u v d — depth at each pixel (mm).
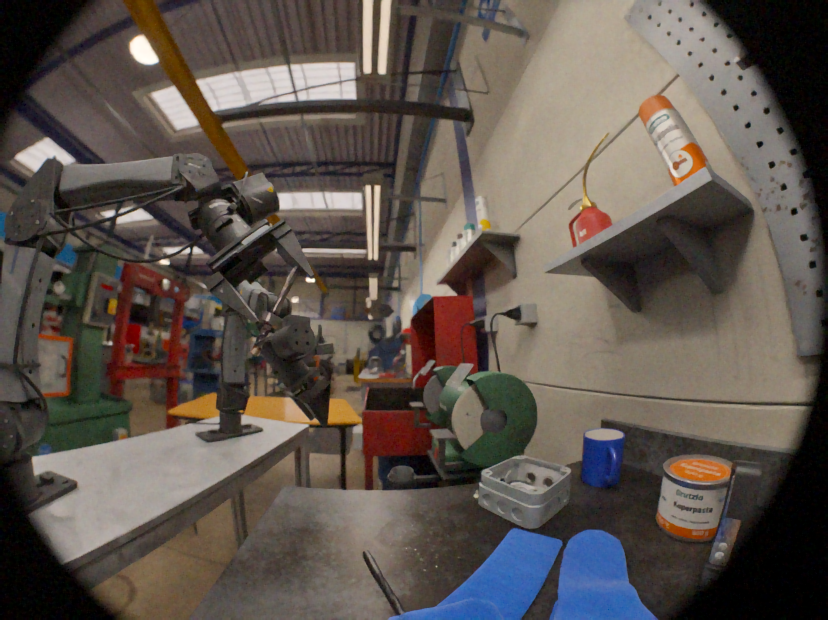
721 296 239
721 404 218
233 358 610
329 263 20093
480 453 530
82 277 974
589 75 456
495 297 1153
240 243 308
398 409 1882
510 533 248
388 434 1078
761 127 121
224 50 4122
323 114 6842
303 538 251
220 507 1213
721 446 188
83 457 240
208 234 312
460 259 1188
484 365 1232
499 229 1111
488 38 980
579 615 91
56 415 594
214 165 8343
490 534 262
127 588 370
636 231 301
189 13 2892
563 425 621
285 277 22081
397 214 4496
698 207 209
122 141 5874
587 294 583
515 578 167
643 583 106
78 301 948
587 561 162
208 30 3421
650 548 146
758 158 141
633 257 399
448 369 943
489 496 331
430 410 919
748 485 74
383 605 152
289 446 633
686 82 215
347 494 386
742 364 193
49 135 3609
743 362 192
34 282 150
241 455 467
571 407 602
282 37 3656
